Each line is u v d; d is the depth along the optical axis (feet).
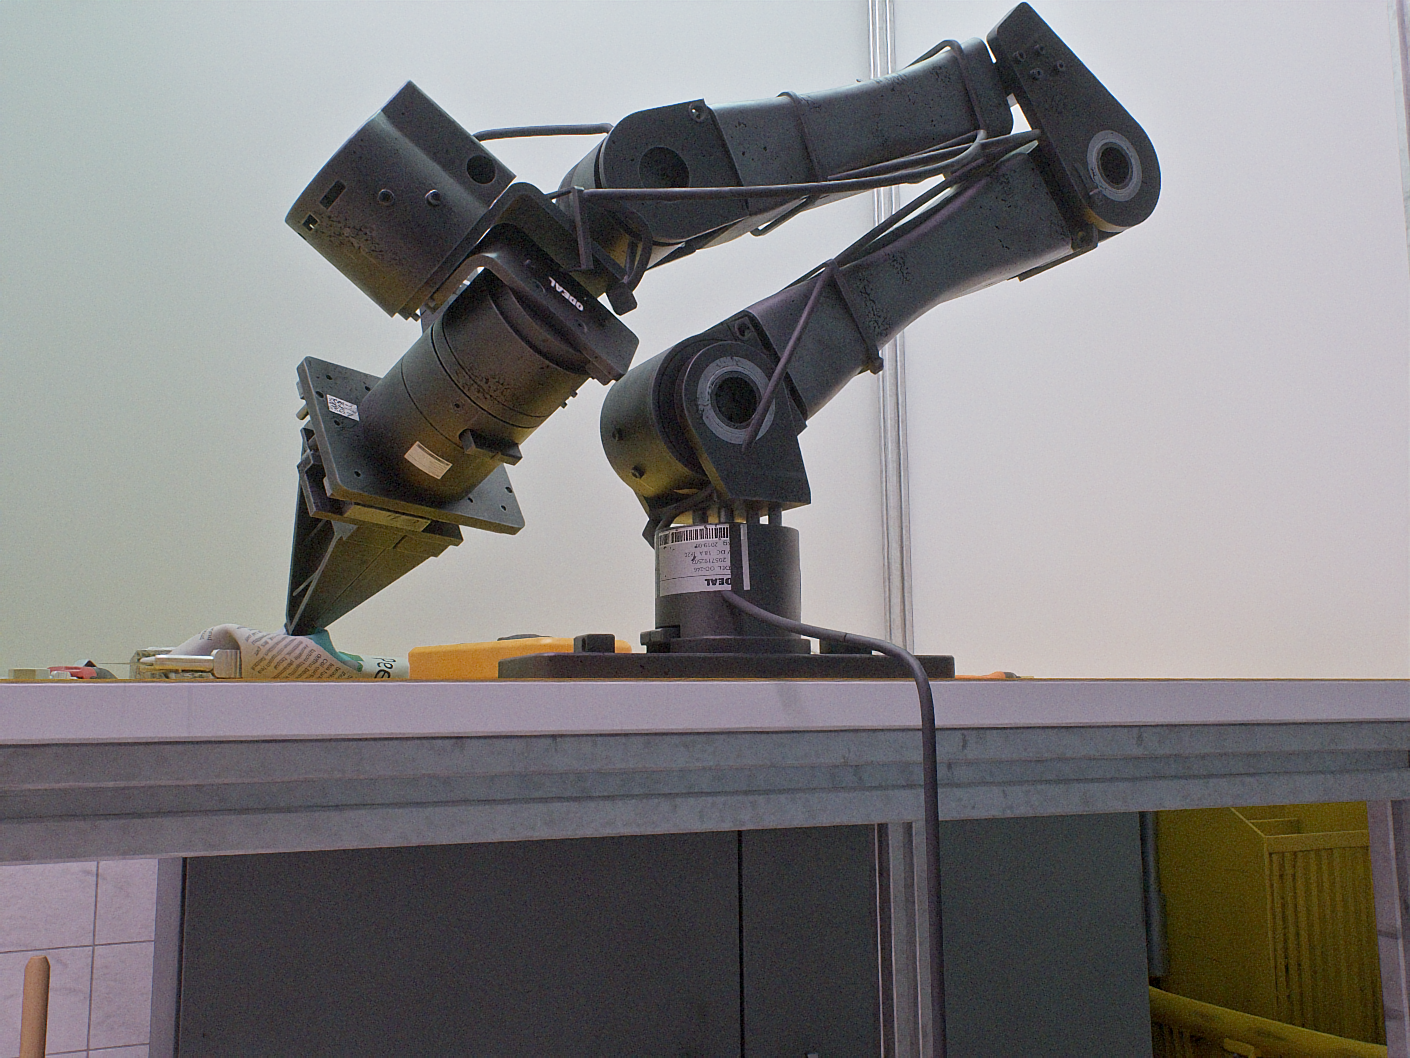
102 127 3.385
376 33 3.693
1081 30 3.392
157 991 4.381
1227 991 5.441
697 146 1.871
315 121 3.595
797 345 1.837
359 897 3.675
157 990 4.384
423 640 3.522
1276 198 2.765
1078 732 1.947
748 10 4.165
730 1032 4.076
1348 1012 5.392
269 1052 3.530
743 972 4.125
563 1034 3.861
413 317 1.774
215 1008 3.489
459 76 3.769
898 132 2.034
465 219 1.684
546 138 3.846
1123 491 3.166
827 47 4.260
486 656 2.973
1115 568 3.181
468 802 1.601
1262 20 2.823
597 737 1.668
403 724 1.547
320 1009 3.596
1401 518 2.453
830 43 4.266
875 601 4.060
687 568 1.820
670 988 4.014
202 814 1.485
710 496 1.830
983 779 1.909
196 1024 3.466
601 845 3.982
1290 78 2.745
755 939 4.150
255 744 1.514
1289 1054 4.837
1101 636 3.218
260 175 3.520
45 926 4.647
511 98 3.821
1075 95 2.177
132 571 3.274
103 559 3.253
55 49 3.367
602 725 1.639
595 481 3.765
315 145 3.586
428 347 1.778
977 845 4.536
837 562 4.028
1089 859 4.724
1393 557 2.465
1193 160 2.996
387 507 1.814
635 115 1.830
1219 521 2.874
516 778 1.652
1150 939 5.693
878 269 1.991
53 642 3.187
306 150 3.575
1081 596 3.294
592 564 3.729
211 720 1.469
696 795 1.711
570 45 3.915
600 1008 3.917
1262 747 2.075
